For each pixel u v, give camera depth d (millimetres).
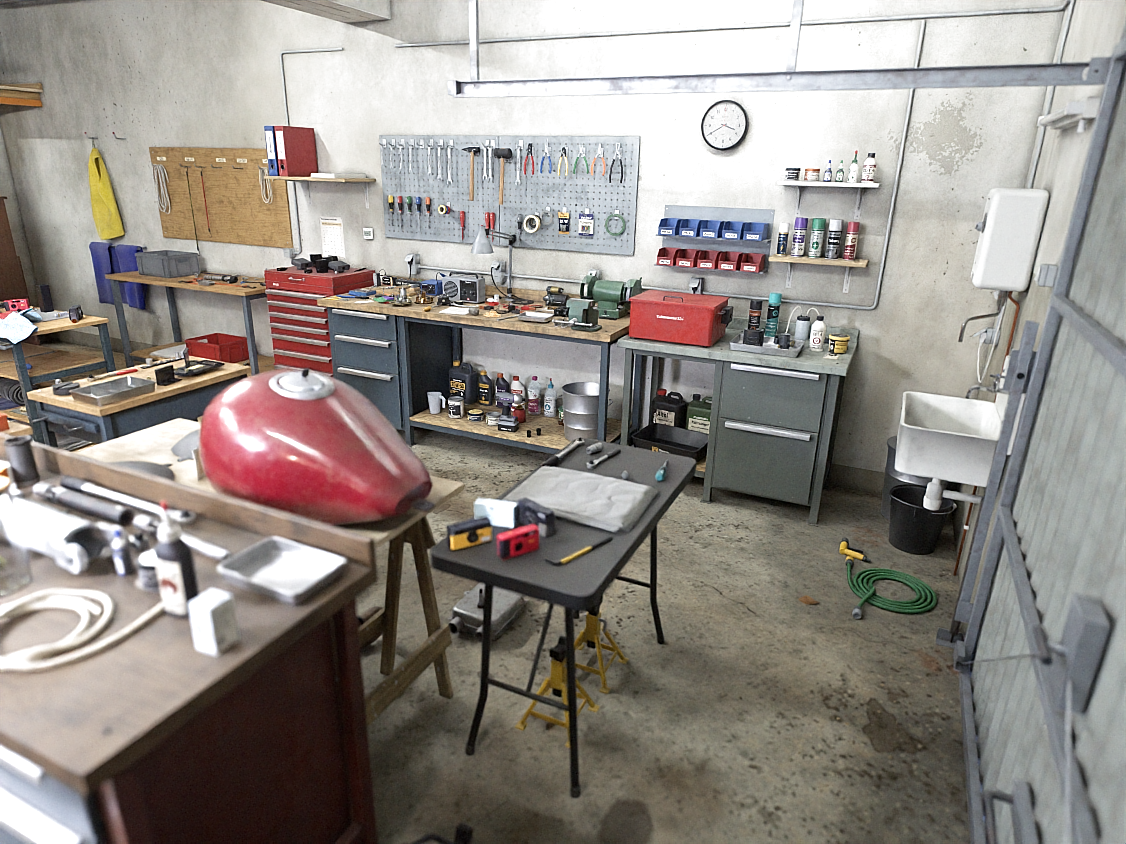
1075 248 2086
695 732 2323
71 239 6482
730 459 3783
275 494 1870
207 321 6039
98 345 6781
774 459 3681
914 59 3407
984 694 2267
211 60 5199
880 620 2932
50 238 6607
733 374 3640
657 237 4190
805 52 3590
